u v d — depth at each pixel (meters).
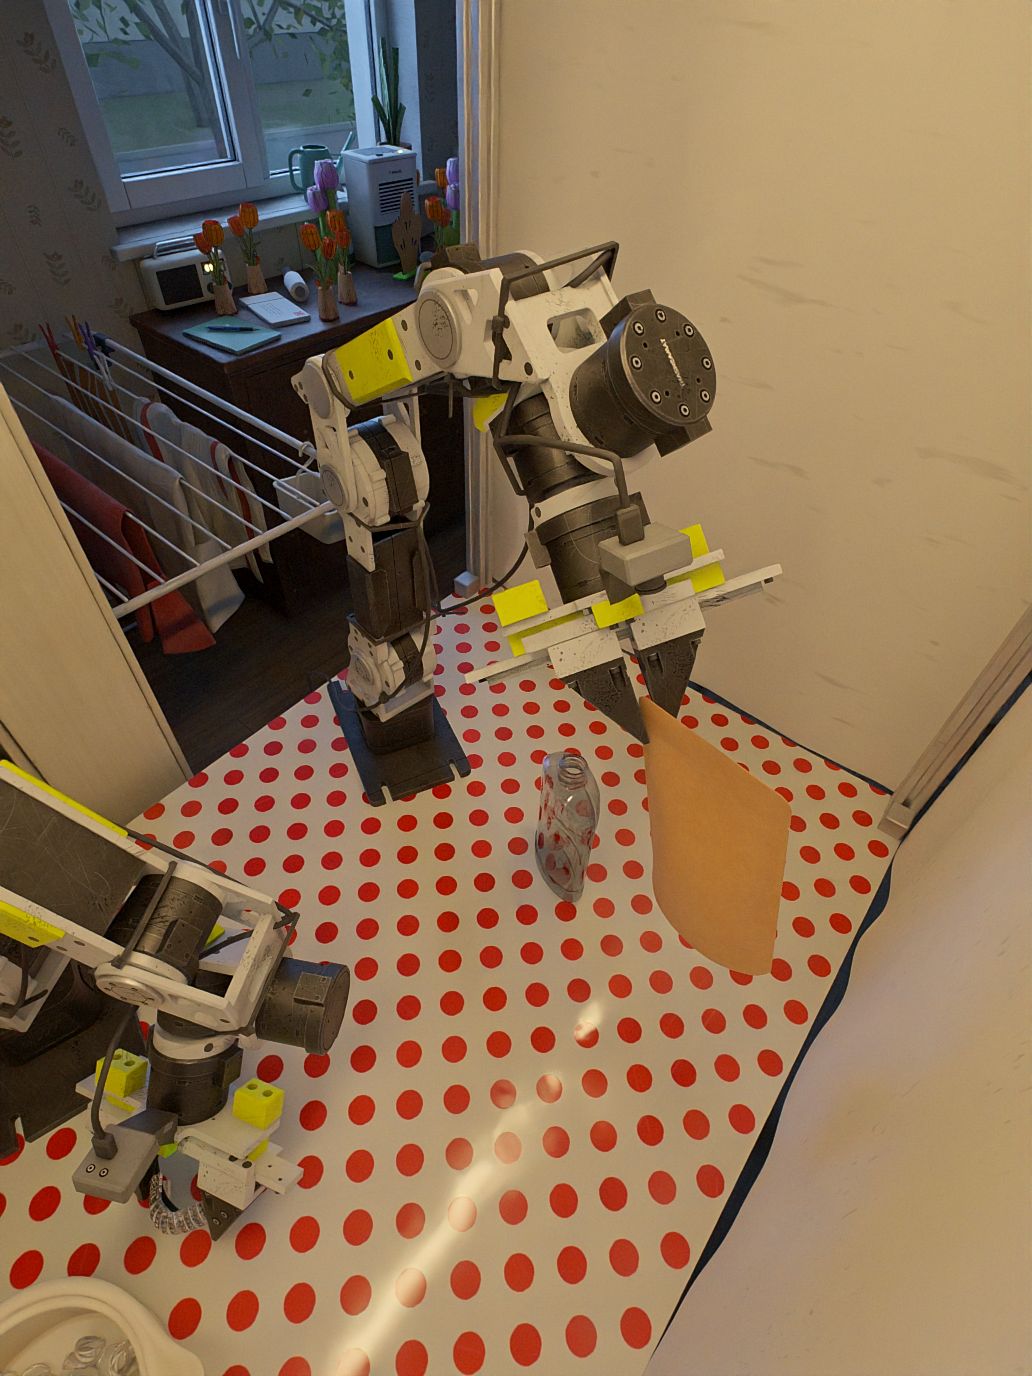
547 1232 0.563
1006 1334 0.175
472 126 0.699
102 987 0.438
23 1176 0.576
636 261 0.713
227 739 2.022
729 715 0.952
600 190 0.695
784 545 0.786
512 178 0.742
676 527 0.861
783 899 0.770
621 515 0.350
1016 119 0.489
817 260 0.614
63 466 1.276
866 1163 0.362
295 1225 0.560
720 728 0.936
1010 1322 0.176
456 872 0.778
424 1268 0.545
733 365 0.709
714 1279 0.489
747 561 0.830
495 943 0.725
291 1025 0.496
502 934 0.732
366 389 0.505
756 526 0.796
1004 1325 0.177
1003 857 0.431
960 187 0.528
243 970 0.472
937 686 0.762
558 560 0.429
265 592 2.382
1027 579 0.647
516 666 0.444
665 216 0.669
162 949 0.428
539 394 0.407
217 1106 0.526
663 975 0.708
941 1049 0.360
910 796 0.824
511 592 0.425
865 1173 0.354
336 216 1.901
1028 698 0.604
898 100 0.524
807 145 0.572
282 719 0.920
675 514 0.850
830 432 0.687
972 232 0.537
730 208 0.630
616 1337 0.522
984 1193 0.227
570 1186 0.585
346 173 2.138
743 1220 0.543
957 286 0.561
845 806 0.857
